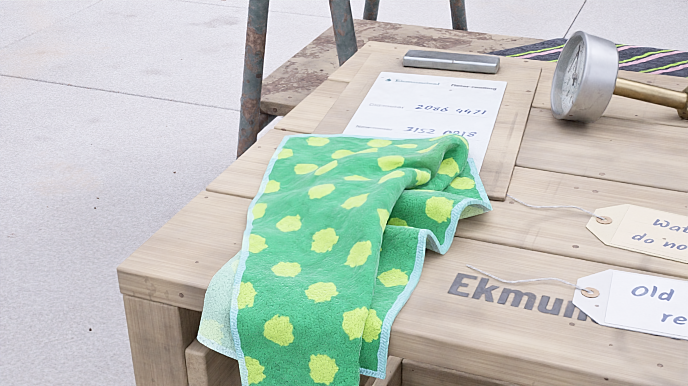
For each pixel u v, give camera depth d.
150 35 2.340
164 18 2.456
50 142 1.805
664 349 0.483
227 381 0.602
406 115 0.731
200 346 0.573
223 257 0.566
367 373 0.512
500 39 1.457
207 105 1.958
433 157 0.611
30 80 2.088
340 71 0.829
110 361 1.222
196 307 0.548
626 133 0.710
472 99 0.757
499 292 0.530
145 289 0.557
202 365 0.570
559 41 1.426
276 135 0.715
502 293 0.528
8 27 2.410
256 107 1.213
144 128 1.856
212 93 2.007
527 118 0.728
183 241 0.582
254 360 0.522
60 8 2.543
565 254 0.566
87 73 2.120
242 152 1.244
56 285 1.378
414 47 0.880
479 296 0.526
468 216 0.592
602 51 0.687
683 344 0.486
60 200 1.603
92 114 1.919
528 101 0.755
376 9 1.574
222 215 0.610
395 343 0.506
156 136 1.822
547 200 0.621
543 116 0.739
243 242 0.556
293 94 1.276
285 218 0.580
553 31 2.324
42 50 2.256
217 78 2.082
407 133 0.703
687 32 2.304
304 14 2.475
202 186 1.640
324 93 0.786
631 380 0.463
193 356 0.569
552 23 2.377
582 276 0.542
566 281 0.538
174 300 0.552
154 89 2.031
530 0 2.547
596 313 0.509
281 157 0.668
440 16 2.438
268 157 0.683
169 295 0.552
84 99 1.988
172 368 0.579
